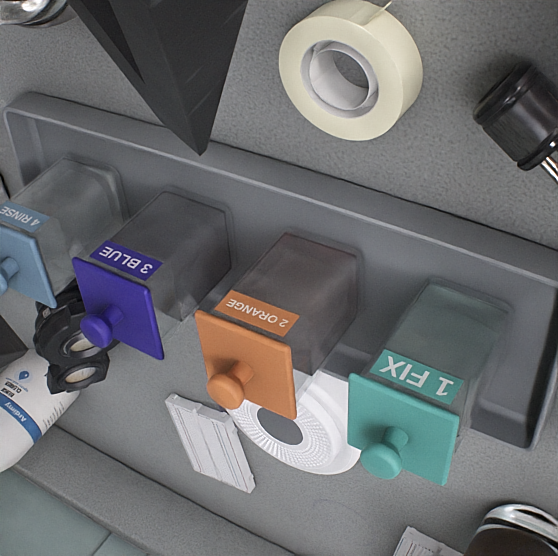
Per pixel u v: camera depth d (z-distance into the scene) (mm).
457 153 330
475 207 342
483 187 333
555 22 268
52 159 484
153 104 128
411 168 348
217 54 105
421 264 375
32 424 642
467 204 344
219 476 626
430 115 325
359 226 382
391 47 296
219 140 402
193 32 93
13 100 475
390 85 303
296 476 577
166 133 409
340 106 324
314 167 379
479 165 328
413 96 315
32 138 477
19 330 683
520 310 359
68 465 742
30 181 489
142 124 417
